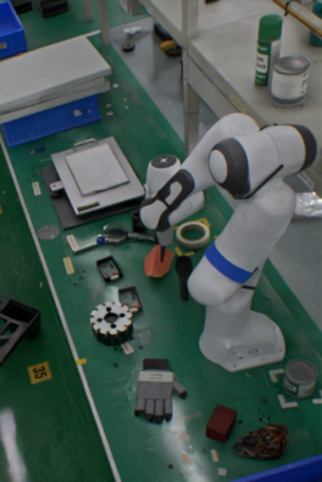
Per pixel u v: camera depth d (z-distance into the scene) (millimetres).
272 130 1238
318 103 1571
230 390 1644
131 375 1745
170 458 1556
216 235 2028
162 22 2105
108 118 2612
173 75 2723
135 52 2928
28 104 2486
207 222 2076
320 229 1946
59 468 2452
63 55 2585
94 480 2386
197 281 1448
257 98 1642
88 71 2453
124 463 1575
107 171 2277
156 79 2732
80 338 1872
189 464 1534
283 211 1237
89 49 2570
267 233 1284
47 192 2373
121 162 2300
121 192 2187
